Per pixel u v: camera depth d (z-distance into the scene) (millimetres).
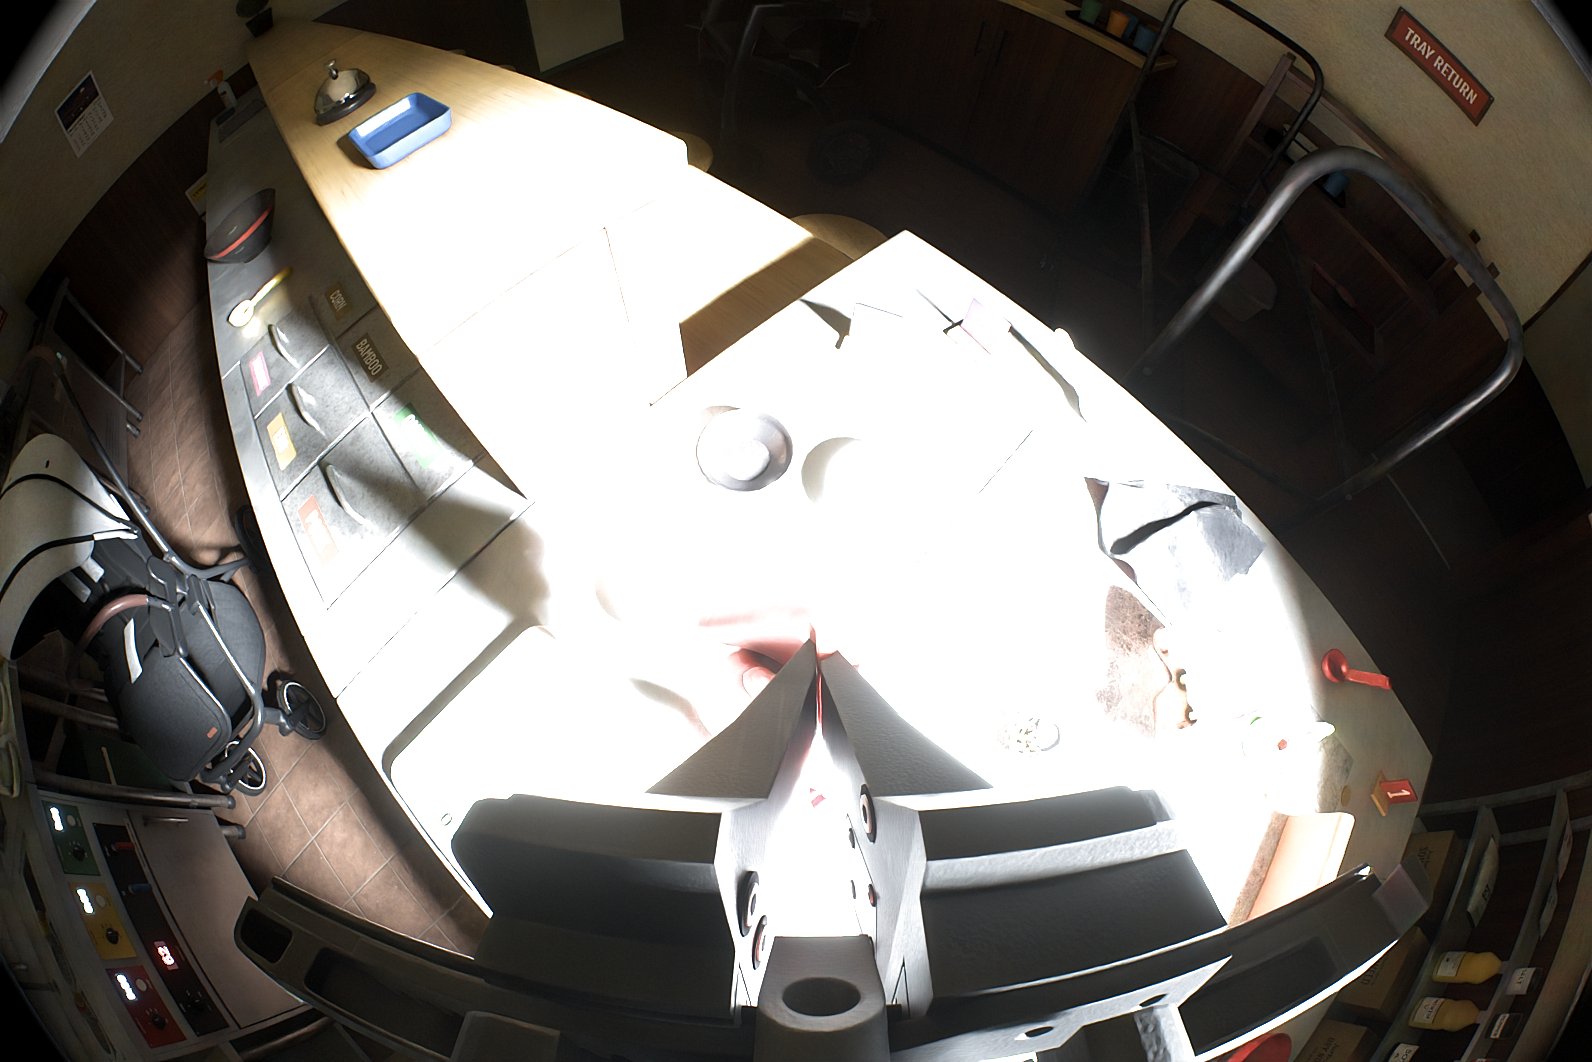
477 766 407
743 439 554
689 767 74
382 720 424
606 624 482
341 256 651
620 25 2312
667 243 813
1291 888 357
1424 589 1551
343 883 965
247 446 516
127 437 1365
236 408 536
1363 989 697
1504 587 1231
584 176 325
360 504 500
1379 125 865
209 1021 321
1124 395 627
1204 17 1096
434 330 302
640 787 416
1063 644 501
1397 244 1107
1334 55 817
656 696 462
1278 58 1007
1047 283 1885
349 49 519
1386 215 1077
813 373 597
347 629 452
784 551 520
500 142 345
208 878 657
